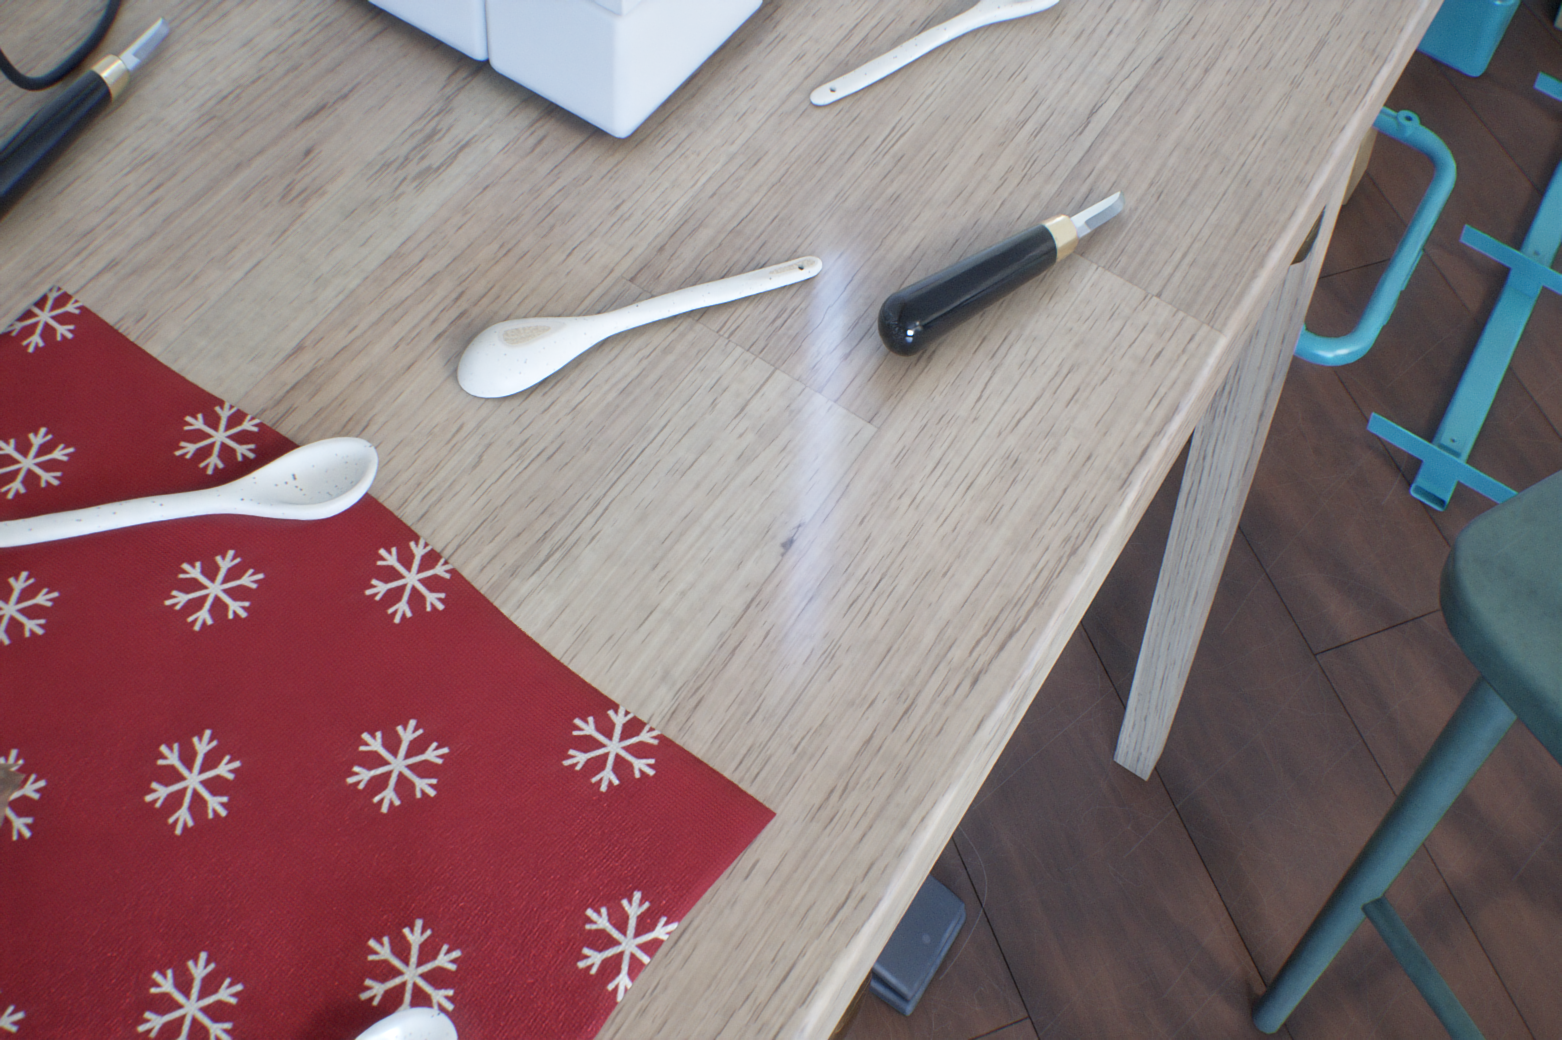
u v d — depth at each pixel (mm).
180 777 546
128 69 727
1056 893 1415
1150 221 721
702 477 629
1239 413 1209
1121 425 656
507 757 558
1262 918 1412
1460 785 1117
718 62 763
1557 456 1723
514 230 695
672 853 543
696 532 615
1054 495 634
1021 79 769
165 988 506
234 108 728
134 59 732
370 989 511
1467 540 1034
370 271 678
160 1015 501
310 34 759
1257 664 1556
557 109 739
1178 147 750
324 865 533
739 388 655
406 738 560
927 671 588
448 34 742
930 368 666
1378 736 1520
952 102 757
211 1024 501
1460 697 1548
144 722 557
